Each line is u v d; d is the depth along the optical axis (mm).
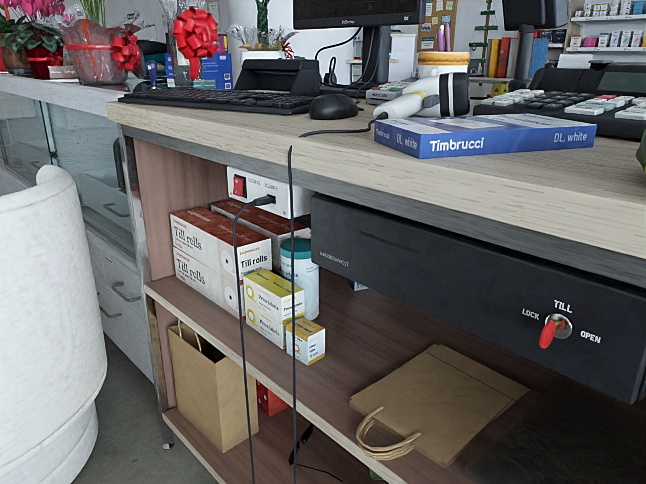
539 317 455
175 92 1048
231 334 1003
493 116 638
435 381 846
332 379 866
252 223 1131
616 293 400
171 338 1276
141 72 1719
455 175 472
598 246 391
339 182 614
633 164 491
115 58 1601
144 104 1032
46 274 1059
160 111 913
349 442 732
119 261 1532
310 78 1158
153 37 7560
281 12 3136
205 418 1246
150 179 1167
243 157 759
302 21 1301
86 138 1936
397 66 5877
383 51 1242
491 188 448
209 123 782
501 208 445
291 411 1366
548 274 438
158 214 1204
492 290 485
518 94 799
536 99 751
